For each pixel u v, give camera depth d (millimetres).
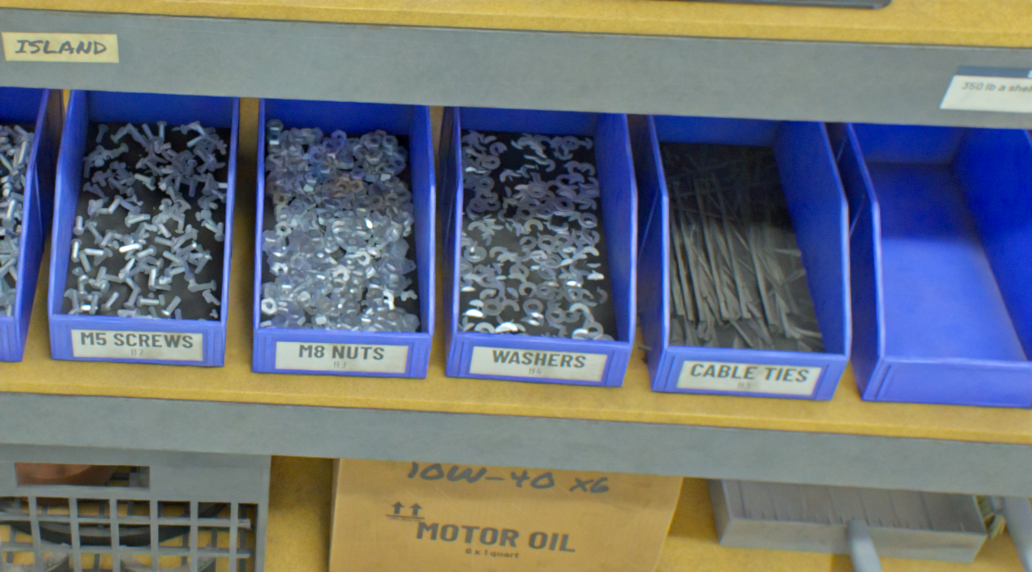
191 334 1384
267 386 1406
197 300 1447
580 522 1633
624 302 1398
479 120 1579
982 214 1523
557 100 1163
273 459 1845
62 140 1422
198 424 1429
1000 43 1119
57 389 1408
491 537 1661
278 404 1410
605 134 1522
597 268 1469
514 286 1452
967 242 1527
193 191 1513
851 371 1433
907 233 1533
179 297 1449
